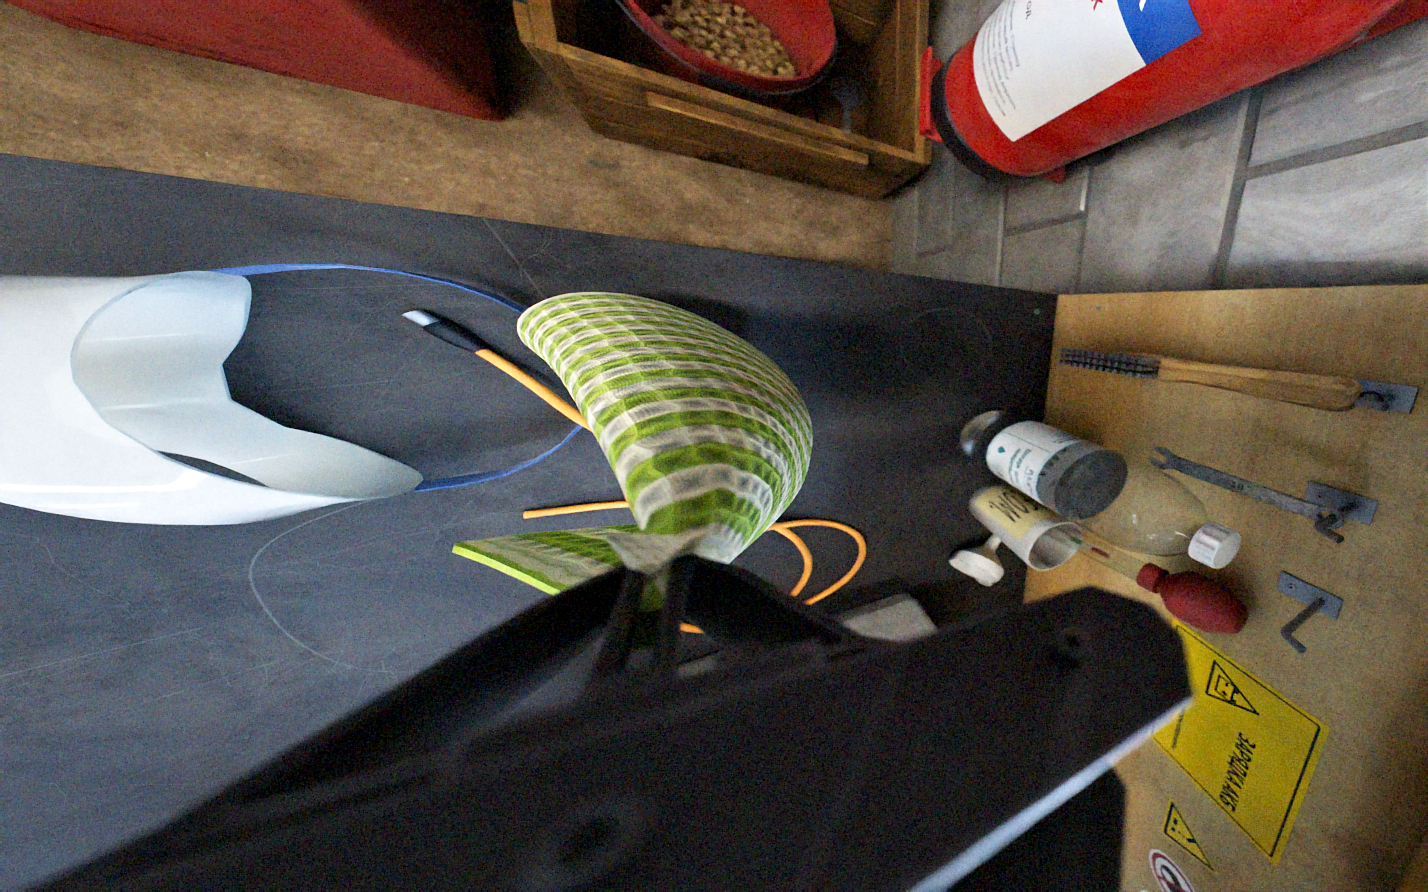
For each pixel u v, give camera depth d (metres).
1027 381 0.525
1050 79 0.300
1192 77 0.261
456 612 0.287
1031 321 0.503
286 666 0.252
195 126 0.555
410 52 0.492
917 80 0.732
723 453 0.114
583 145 0.752
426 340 0.249
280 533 0.238
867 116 0.973
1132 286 0.452
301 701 0.259
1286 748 0.327
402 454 0.256
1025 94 0.323
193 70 0.545
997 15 0.313
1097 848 0.053
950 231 0.807
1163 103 0.292
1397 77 0.266
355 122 0.620
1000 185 0.649
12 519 0.195
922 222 0.912
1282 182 0.325
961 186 0.754
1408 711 0.264
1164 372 0.347
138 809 0.236
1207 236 0.378
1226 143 0.357
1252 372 0.286
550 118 0.723
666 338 0.192
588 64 0.520
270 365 0.222
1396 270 0.274
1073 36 0.266
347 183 0.629
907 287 0.406
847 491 0.427
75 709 0.217
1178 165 0.396
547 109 0.718
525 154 0.718
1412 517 0.255
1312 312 0.291
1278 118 0.323
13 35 0.483
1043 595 0.588
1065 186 0.529
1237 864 0.370
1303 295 0.295
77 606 0.209
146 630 0.222
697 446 0.110
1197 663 0.388
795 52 0.818
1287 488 0.313
